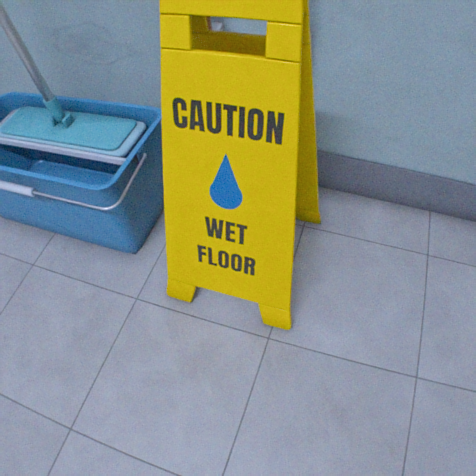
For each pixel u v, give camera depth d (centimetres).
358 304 81.7
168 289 83.4
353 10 64.8
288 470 63.7
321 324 79.6
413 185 90.8
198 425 69.2
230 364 75.8
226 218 65.3
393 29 64.9
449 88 69.7
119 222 81.6
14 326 82.8
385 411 68.4
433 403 68.4
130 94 98.0
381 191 95.9
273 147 54.1
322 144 91.4
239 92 50.5
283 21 43.0
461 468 61.2
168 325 81.4
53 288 88.2
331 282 85.2
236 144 55.8
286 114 50.4
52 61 96.5
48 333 81.5
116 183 73.7
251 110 51.6
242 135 54.5
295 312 81.6
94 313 83.9
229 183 60.5
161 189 95.3
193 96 53.0
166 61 50.9
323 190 101.3
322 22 68.5
